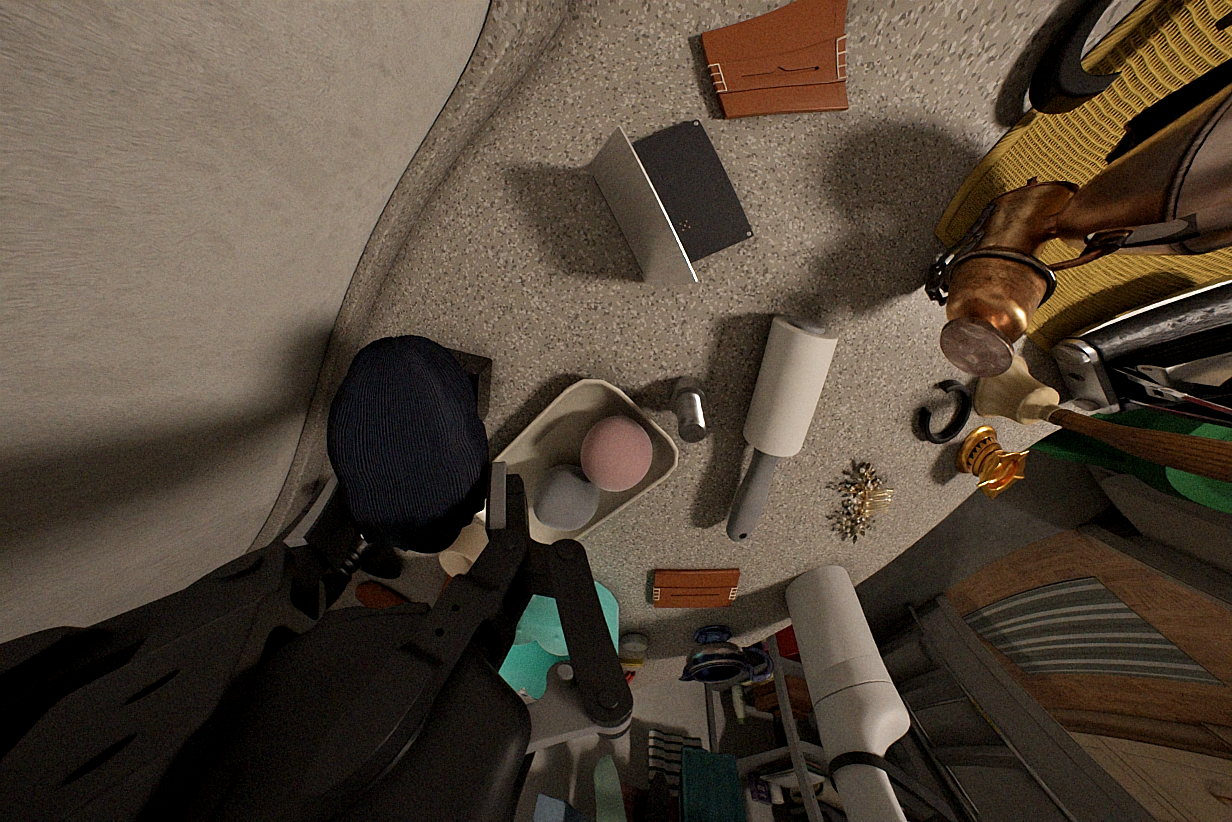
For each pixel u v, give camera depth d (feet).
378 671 0.219
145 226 0.454
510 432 1.147
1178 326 0.858
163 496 0.805
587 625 0.291
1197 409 0.934
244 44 0.412
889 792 0.750
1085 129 0.753
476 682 0.225
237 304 0.565
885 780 0.762
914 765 5.523
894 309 0.975
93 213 0.435
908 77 0.693
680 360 1.048
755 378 1.072
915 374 1.065
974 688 5.512
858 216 0.865
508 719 0.207
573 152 0.804
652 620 1.600
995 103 0.720
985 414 1.102
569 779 2.725
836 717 0.900
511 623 0.335
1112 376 0.942
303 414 0.966
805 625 1.273
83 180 0.419
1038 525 5.799
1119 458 2.216
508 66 0.620
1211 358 0.845
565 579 0.331
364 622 0.245
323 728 0.199
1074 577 6.543
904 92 0.705
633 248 0.871
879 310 0.979
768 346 0.938
